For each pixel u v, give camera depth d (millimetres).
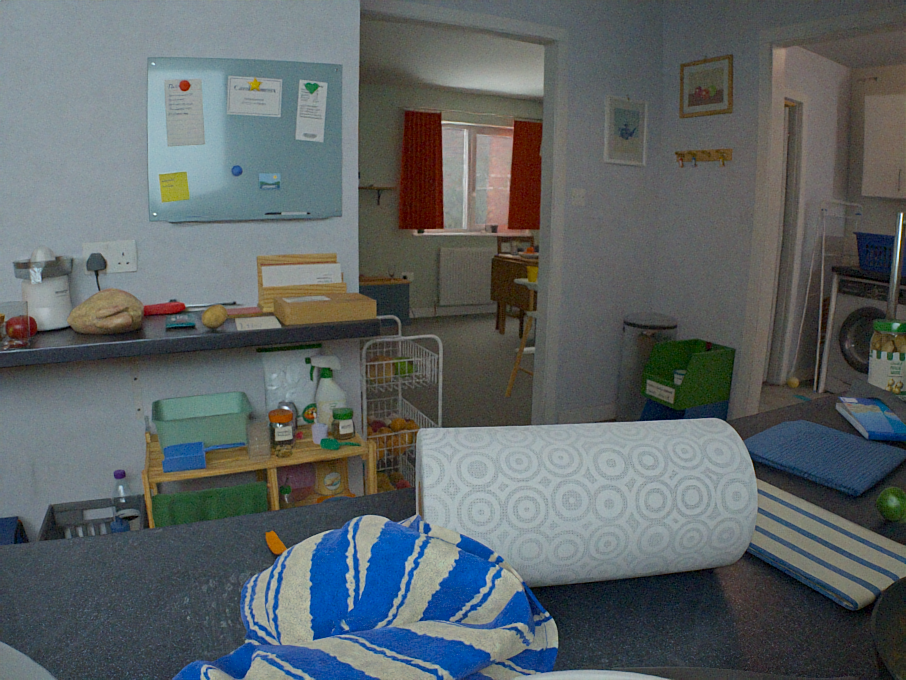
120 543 458
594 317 3282
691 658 344
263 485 1468
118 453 1604
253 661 273
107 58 1377
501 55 4640
